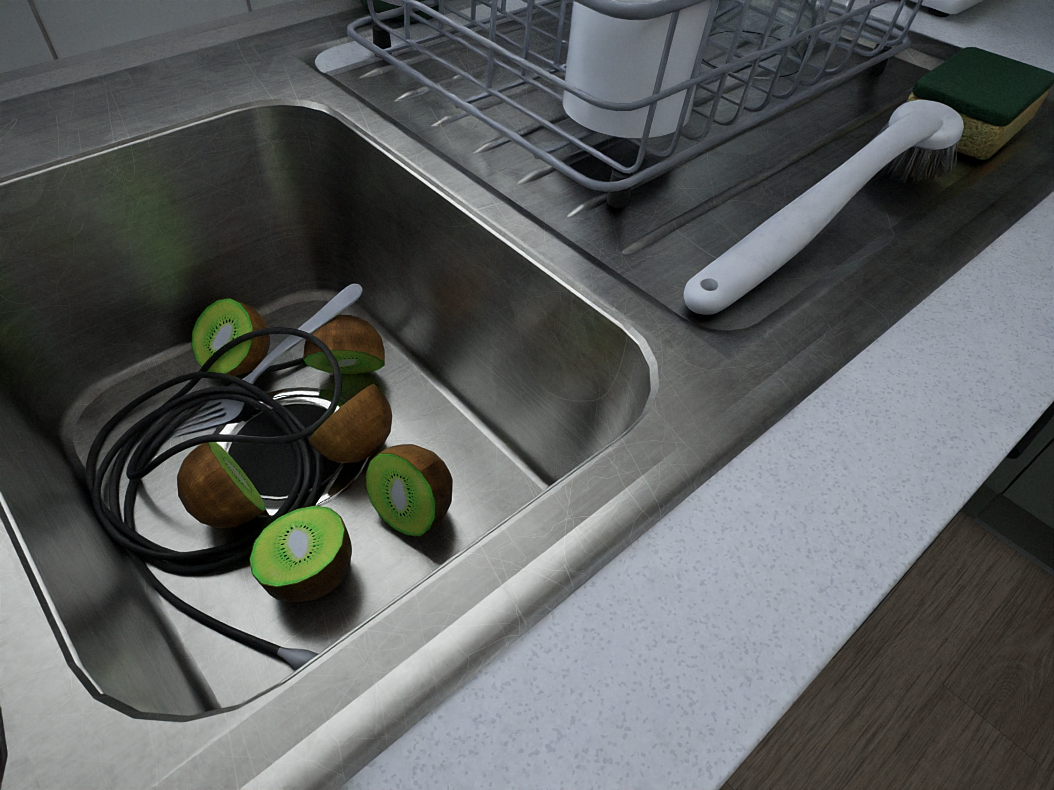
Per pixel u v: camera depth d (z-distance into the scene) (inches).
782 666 9.53
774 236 14.85
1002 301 14.78
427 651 9.38
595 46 15.85
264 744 8.58
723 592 10.21
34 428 17.15
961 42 23.67
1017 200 17.07
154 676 12.39
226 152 19.38
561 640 9.66
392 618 9.69
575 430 16.68
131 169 18.01
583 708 9.08
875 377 13.18
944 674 45.79
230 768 8.40
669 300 14.67
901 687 45.14
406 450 16.75
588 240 15.94
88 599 11.63
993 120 17.95
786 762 41.98
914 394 12.93
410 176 17.39
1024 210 16.90
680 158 16.52
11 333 17.82
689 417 12.26
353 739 8.60
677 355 13.26
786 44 16.44
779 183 17.79
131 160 17.90
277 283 22.65
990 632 47.79
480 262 16.67
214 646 15.59
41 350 18.68
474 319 18.00
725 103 20.54
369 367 20.53
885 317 14.09
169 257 19.87
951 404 12.80
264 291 22.49
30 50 19.64
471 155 18.17
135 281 19.59
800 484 11.52
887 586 10.37
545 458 18.30
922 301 14.69
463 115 19.45
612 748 8.78
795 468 11.73
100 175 17.61
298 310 22.87
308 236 22.06
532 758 8.67
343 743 8.56
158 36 21.50
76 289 18.66
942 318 14.35
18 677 9.00
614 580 10.28
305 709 8.87
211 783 8.29
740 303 14.69
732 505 11.20
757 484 11.49
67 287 18.49
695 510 11.12
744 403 12.47
